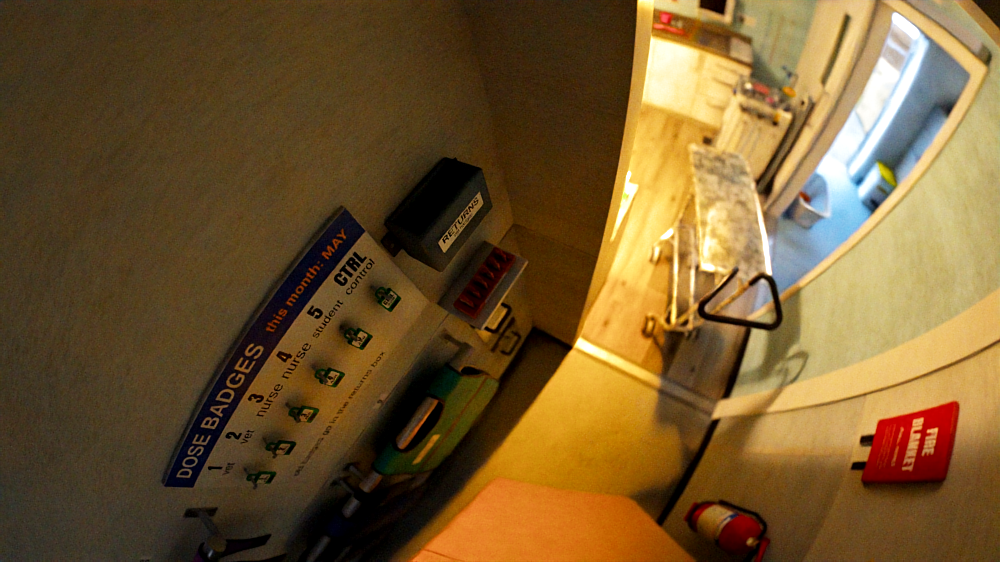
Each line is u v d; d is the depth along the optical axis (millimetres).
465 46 462
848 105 940
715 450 1249
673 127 2663
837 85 914
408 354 778
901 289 428
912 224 405
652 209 2274
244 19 193
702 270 1060
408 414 943
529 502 1184
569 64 420
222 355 335
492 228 863
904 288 414
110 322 185
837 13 725
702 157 1331
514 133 632
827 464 467
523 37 417
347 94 345
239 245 313
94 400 164
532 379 1869
